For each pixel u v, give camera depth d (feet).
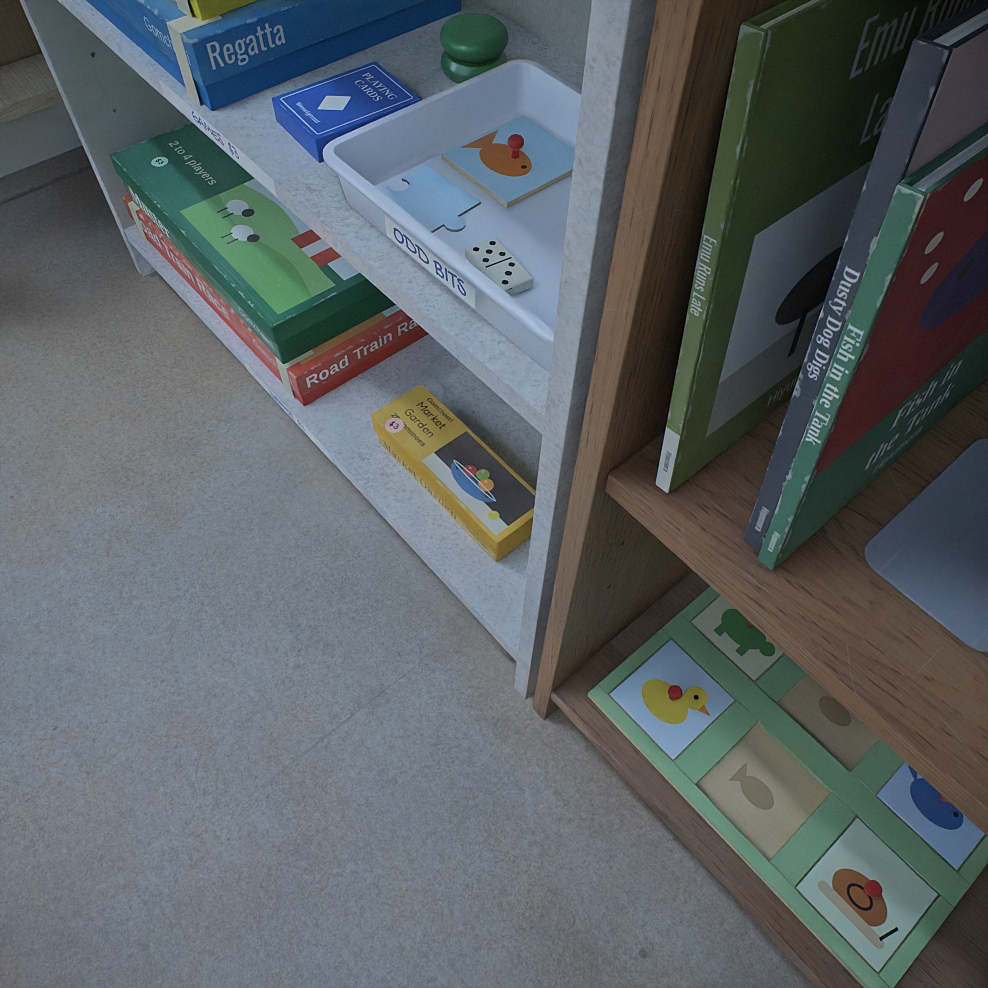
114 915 2.224
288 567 2.828
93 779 2.421
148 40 2.142
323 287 2.732
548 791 2.429
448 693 2.590
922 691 1.252
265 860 2.308
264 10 2.002
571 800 2.416
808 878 2.051
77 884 2.264
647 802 2.216
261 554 2.855
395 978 2.156
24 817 2.359
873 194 0.868
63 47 2.823
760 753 2.239
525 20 2.316
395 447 2.675
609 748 2.251
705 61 0.852
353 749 2.486
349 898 2.259
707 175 1.009
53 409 3.194
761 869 2.060
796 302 1.305
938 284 1.023
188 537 2.887
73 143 3.395
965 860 2.092
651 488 1.448
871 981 1.929
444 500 2.587
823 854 2.098
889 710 1.234
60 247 3.716
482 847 2.339
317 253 2.825
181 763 2.452
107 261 3.671
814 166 1.073
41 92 3.132
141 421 3.170
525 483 2.554
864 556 1.382
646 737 2.240
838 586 1.349
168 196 2.980
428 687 2.600
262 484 3.018
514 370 1.597
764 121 0.930
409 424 2.675
